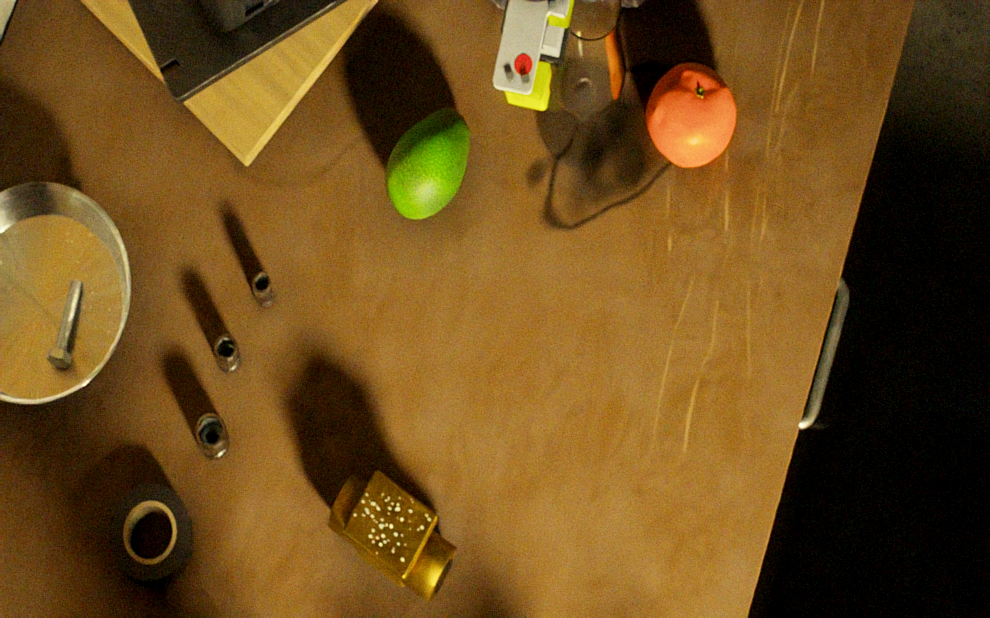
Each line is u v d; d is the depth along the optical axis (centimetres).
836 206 173.7
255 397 169.8
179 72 174.8
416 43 177.8
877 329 263.6
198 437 166.1
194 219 173.8
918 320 263.9
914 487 258.3
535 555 166.3
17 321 170.4
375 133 175.7
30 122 176.2
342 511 163.3
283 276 172.5
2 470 168.4
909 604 254.5
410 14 178.5
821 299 171.6
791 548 256.4
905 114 271.1
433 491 167.7
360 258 172.8
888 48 177.4
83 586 165.9
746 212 173.6
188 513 167.3
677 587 165.5
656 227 173.3
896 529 256.9
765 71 176.9
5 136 175.9
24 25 178.5
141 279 172.5
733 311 171.4
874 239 266.7
